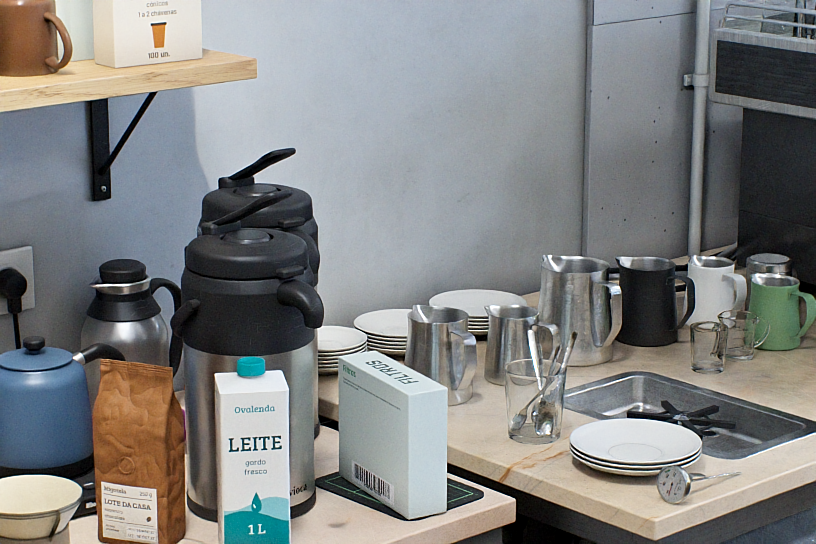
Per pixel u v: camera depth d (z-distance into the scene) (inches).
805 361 114.59
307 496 94.31
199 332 91.31
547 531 134.49
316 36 113.68
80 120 104.44
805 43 121.44
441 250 123.21
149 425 88.37
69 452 95.52
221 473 87.92
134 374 89.25
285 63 112.58
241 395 87.03
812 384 110.56
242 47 110.42
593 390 109.77
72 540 91.12
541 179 127.83
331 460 101.18
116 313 103.14
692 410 109.50
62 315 105.95
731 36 125.48
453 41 120.64
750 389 109.70
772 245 127.17
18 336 103.06
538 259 129.01
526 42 124.68
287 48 112.48
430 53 119.60
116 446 89.10
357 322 116.15
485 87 123.09
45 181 103.74
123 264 103.86
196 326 91.38
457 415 105.40
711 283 119.93
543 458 99.22
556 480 96.32
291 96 113.30
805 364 114.05
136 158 107.18
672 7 132.04
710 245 139.27
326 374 111.85
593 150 129.68
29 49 94.41
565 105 128.01
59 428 95.06
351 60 115.70
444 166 122.07
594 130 129.39
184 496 90.80
